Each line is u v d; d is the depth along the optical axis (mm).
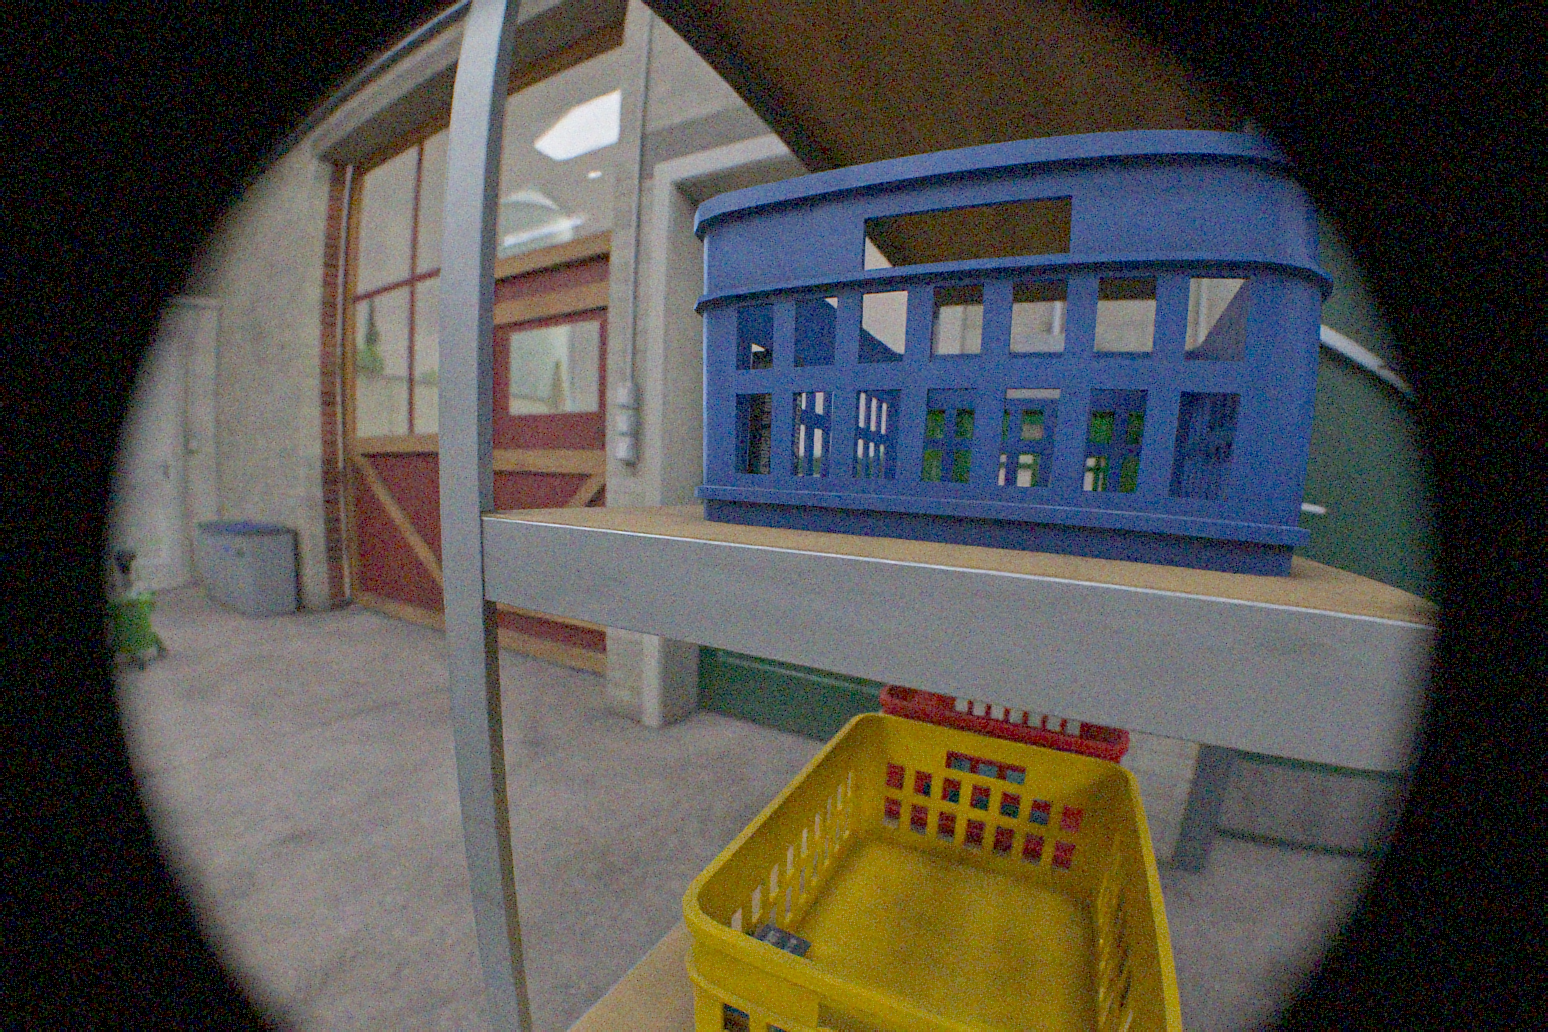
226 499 4403
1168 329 208
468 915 1257
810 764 575
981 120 549
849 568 206
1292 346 190
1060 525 239
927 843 698
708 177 1931
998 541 252
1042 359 232
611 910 1324
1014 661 184
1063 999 478
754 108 510
